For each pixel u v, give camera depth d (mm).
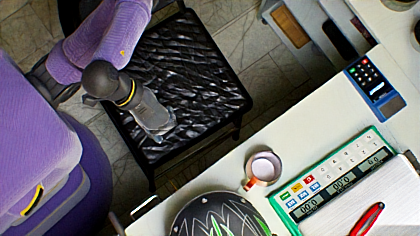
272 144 2195
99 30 1783
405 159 2092
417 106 2239
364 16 2275
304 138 2204
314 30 2819
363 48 2525
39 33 3187
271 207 2166
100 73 1512
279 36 3132
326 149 2202
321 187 2117
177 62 2563
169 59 2563
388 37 2268
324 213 2056
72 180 2639
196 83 2555
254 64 3219
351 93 2234
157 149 2511
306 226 2048
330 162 2143
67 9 2099
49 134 1842
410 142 2220
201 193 2161
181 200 2154
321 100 2225
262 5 3057
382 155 2132
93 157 2935
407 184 2083
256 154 2081
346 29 2532
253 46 3231
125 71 2547
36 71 1872
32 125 1835
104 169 2950
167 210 2147
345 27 2533
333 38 2816
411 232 2062
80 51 1828
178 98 2543
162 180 3117
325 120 2216
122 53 1563
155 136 1678
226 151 3152
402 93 2243
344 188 2105
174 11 3236
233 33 3236
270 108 3192
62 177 2177
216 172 2173
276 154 2085
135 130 2517
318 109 2220
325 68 3121
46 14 3202
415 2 2212
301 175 2146
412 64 2259
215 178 2170
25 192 1865
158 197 2249
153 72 2552
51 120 1852
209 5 3250
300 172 2187
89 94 1545
